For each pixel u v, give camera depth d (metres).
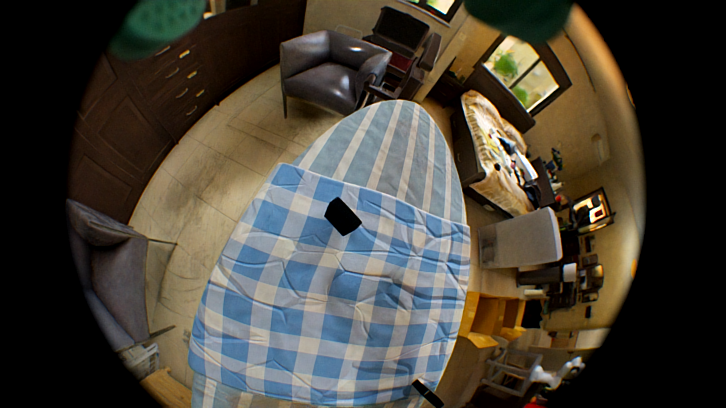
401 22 1.212
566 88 0.872
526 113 1.743
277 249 0.164
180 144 0.907
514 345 0.971
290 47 0.740
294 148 1.230
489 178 1.153
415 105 0.377
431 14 0.996
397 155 0.276
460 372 0.756
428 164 0.293
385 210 0.224
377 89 0.488
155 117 0.541
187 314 0.506
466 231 0.254
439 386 0.668
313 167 0.219
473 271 1.264
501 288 1.290
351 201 0.215
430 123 0.361
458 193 0.290
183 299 0.540
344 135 0.259
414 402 0.102
